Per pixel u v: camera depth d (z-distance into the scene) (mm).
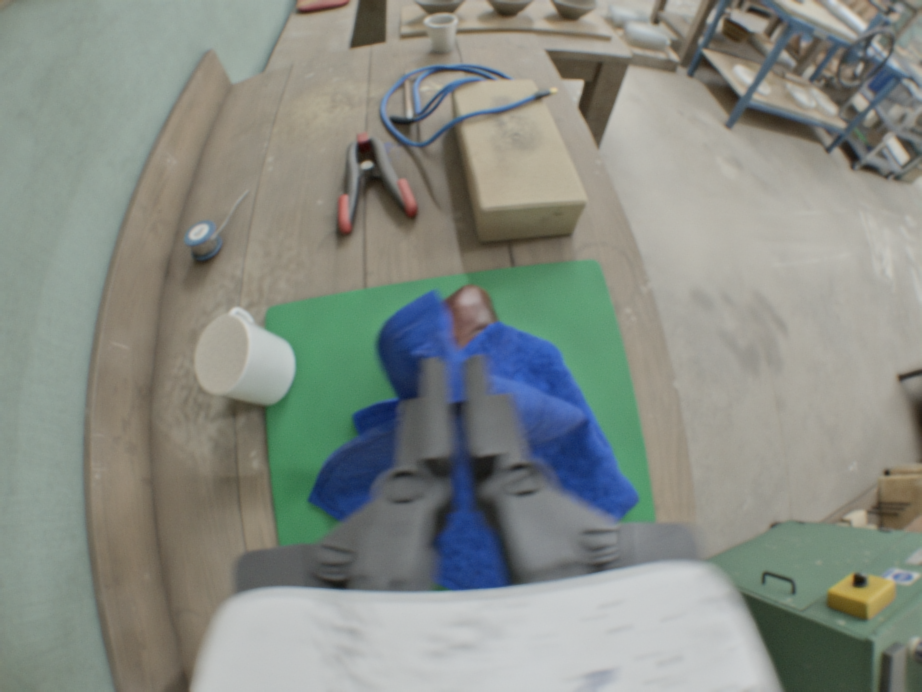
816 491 1038
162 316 404
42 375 215
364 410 342
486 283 396
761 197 1470
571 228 403
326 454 348
